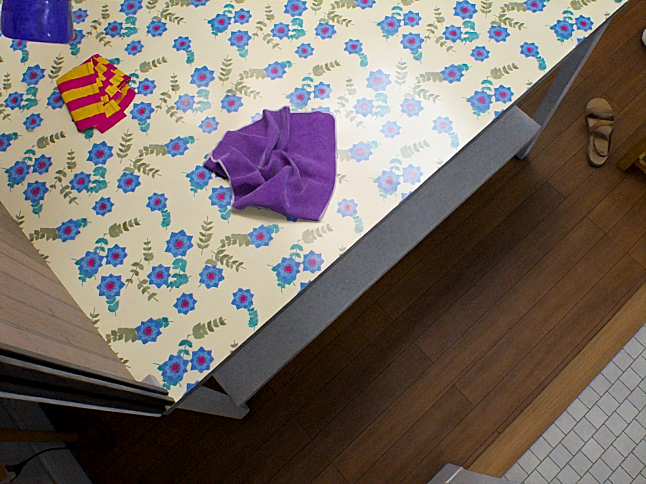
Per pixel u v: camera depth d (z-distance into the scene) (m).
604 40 2.032
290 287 0.999
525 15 1.179
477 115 1.103
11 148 1.113
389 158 1.078
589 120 1.908
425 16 1.186
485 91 1.120
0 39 1.205
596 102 1.927
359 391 1.650
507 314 1.711
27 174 1.092
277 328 1.487
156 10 1.215
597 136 1.884
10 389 0.504
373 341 1.697
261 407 1.644
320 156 1.079
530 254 1.772
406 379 1.657
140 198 1.067
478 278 1.751
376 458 1.588
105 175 1.085
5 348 0.491
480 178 1.612
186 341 0.973
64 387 0.601
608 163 1.868
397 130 1.098
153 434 1.629
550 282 1.740
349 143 1.092
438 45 1.161
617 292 1.723
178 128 1.115
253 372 1.451
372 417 1.625
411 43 1.164
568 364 1.652
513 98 1.113
